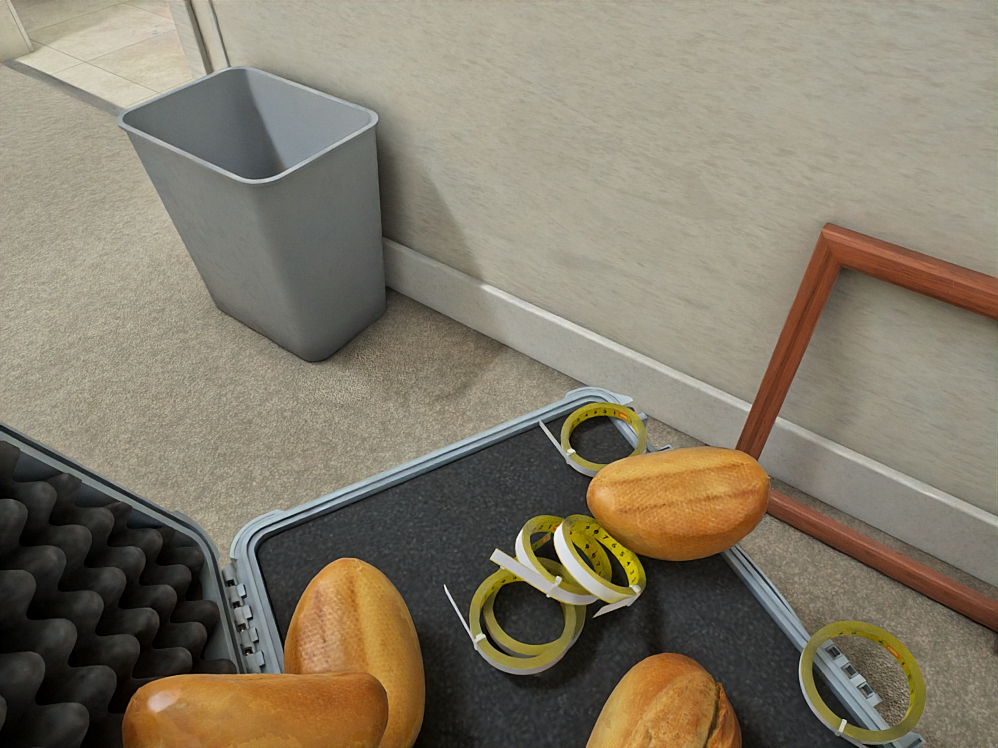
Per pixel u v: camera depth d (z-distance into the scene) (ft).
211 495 2.801
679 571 2.011
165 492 2.812
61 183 4.454
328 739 1.220
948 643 2.368
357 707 1.307
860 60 1.804
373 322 3.516
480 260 3.185
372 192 3.030
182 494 2.805
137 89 5.405
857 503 2.655
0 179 4.492
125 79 5.533
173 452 2.952
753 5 1.876
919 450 2.398
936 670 2.306
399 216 3.347
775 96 1.983
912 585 2.479
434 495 2.197
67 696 1.263
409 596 1.963
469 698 1.772
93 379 3.252
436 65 2.654
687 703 1.519
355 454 2.939
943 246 1.955
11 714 1.155
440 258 3.353
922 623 2.417
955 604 2.412
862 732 1.653
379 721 1.340
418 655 1.689
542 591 1.832
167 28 6.277
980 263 1.924
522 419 2.370
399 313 3.562
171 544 1.902
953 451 2.322
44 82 5.494
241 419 3.077
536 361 3.317
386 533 2.103
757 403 2.488
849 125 1.912
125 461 2.921
